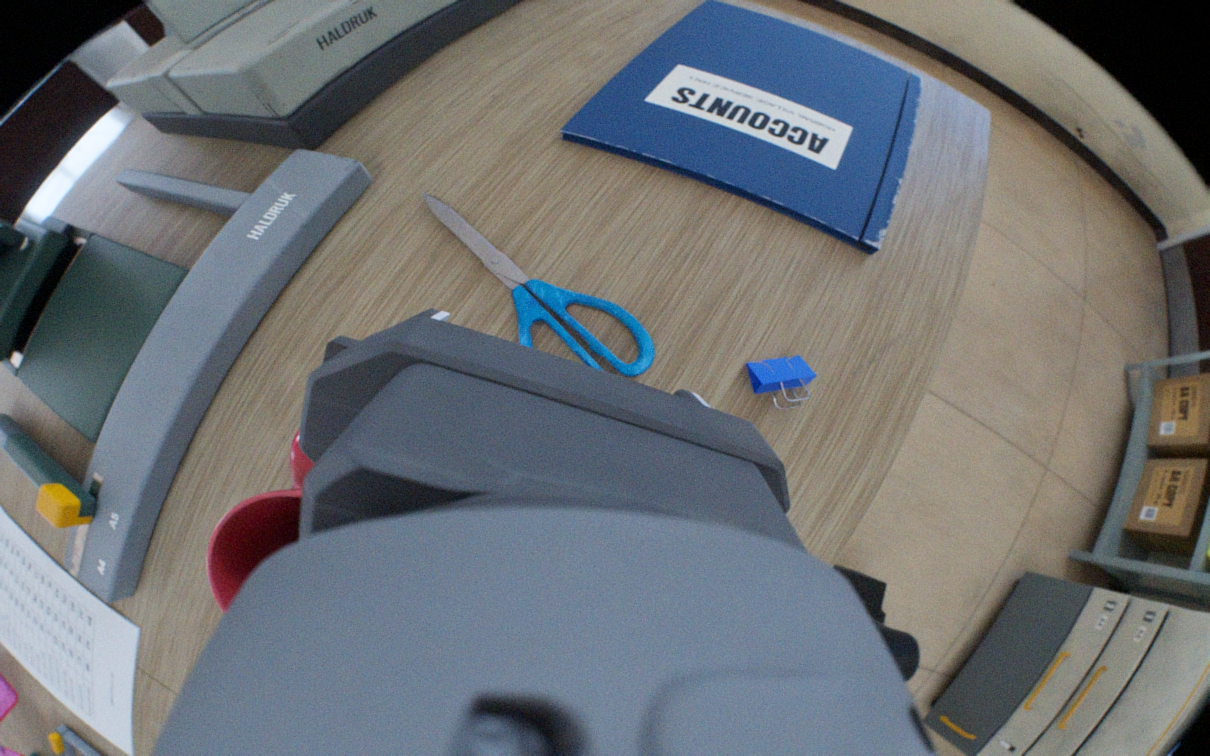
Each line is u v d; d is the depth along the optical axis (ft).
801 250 0.821
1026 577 3.054
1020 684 2.415
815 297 0.819
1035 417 3.370
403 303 0.806
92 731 0.759
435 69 0.823
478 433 0.234
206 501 0.791
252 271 0.705
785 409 0.796
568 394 0.305
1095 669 1.852
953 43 2.961
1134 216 3.526
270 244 0.707
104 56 1.659
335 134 0.815
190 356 0.700
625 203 0.818
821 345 0.816
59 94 1.800
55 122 2.276
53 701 0.758
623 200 0.818
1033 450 3.361
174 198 0.751
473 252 0.811
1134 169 2.765
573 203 0.816
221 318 0.702
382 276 0.807
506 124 0.820
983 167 0.841
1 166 1.936
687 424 0.336
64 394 0.692
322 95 0.675
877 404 0.815
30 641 0.755
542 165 0.818
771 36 0.810
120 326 0.698
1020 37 1.887
